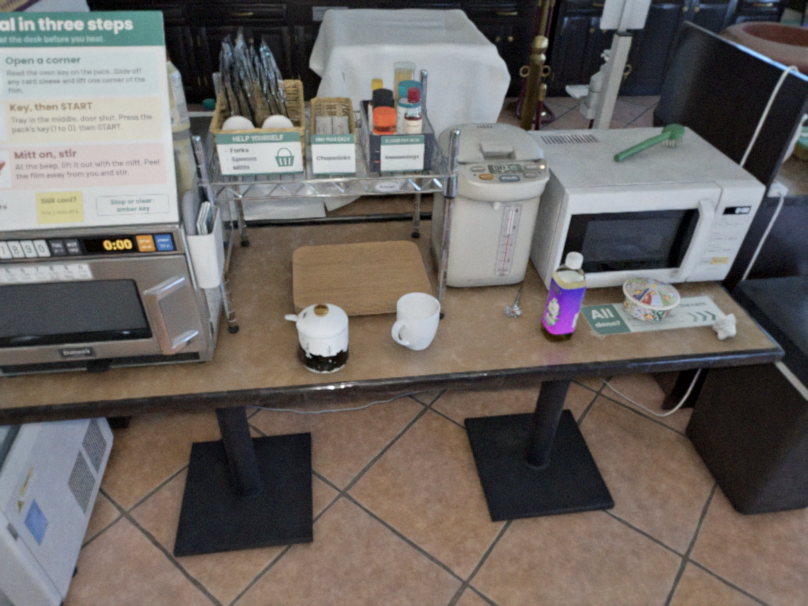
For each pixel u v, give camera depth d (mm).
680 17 4355
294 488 1761
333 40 1519
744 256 1680
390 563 1618
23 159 937
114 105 954
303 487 1765
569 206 1247
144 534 1667
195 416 2007
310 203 1678
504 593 1562
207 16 3943
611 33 4360
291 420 2005
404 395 2105
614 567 1627
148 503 1742
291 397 1150
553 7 4301
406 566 1613
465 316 1335
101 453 1763
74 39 943
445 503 1770
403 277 1398
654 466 1897
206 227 990
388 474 1845
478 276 1394
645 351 1258
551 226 1344
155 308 1000
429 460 1891
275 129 1030
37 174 941
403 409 2058
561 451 1897
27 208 940
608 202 1255
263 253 1513
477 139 1290
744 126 1593
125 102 956
